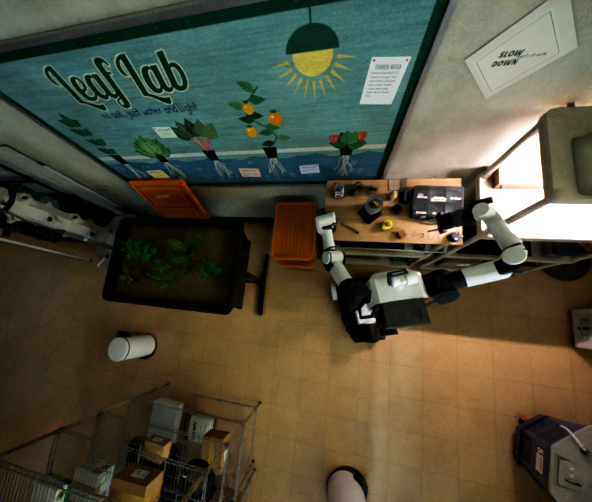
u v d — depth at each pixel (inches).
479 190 57.43
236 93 46.17
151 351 110.23
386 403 88.02
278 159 64.86
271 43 36.84
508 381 81.65
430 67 38.25
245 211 103.89
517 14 30.83
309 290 101.91
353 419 89.29
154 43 38.72
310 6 31.90
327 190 69.31
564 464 59.91
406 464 83.27
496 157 56.05
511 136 49.71
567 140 38.83
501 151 54.06
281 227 82.87
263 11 32.99
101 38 38.85
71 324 124.78
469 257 71.59
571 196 37.22
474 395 82.91
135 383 110.76
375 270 97.76
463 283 41.31
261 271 108.13
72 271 131.41
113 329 118.80
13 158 80.85
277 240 82.52
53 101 53.24
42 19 37.52
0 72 47.31
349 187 68.07
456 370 85.39
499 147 52.97
